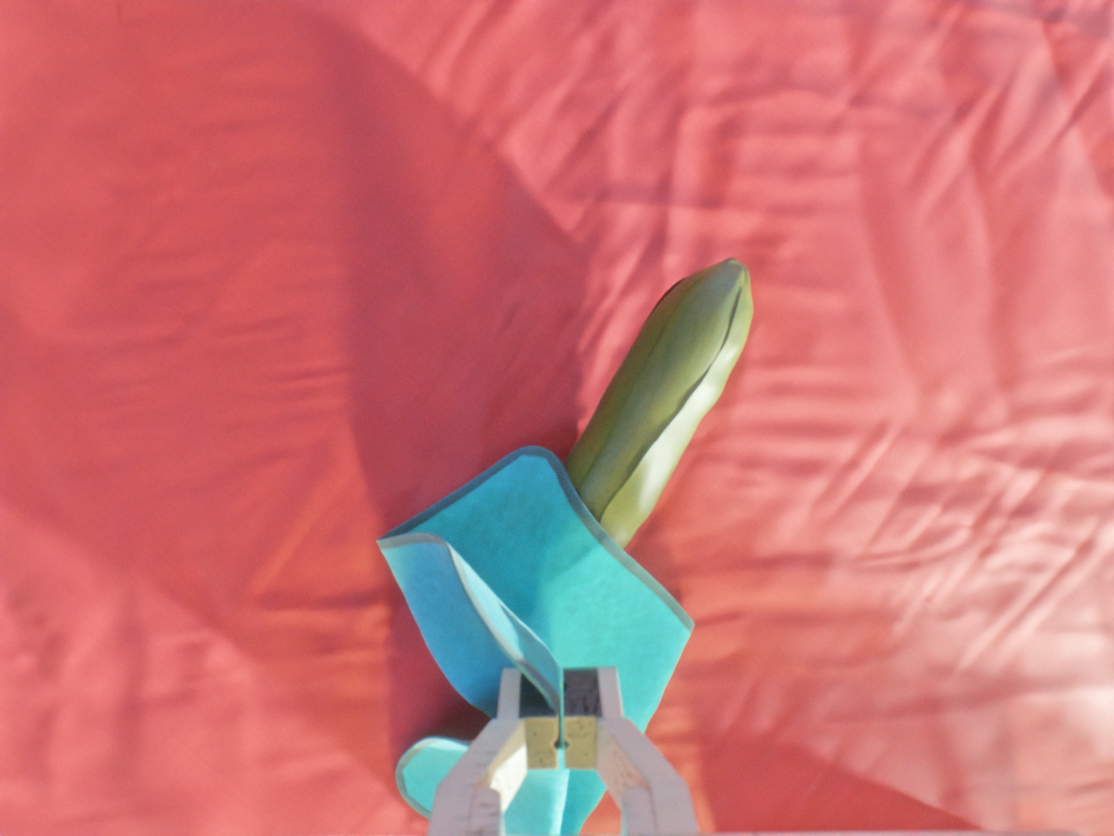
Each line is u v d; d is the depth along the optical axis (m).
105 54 0.182
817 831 0.227
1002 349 0.214
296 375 0.195
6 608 0.195
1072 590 0.226
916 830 0.231
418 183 0.193
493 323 0.199
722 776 0.222
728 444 0.210
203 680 0.203
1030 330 0.215
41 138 0.182
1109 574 0.227
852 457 0.214
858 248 0.207
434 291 0.196
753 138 0.200
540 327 0.200
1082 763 0.234
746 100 0.199
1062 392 0.218
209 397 0.194
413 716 0.210
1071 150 0.209
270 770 0.208
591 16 0.192
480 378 0.200
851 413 0.212
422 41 0.189
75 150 0.184
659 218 0.200
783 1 0.196
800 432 0.211
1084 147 0.210
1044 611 0.226
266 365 0.194
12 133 0.182
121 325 0.190
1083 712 0.232
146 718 0.202
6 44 0.179
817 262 0.206
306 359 0.195
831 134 0.202
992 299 0.212
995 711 0.229
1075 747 0.233
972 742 0.229
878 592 0.220
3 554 0.193
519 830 0.202
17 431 0.190
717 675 0.218
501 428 0.203
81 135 0.183
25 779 0.201
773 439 0.211
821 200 0.204
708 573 0.214
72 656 0.198
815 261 0.206
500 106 0.192
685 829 0.099
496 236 0.196
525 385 0.202
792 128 0.201
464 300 0.197
